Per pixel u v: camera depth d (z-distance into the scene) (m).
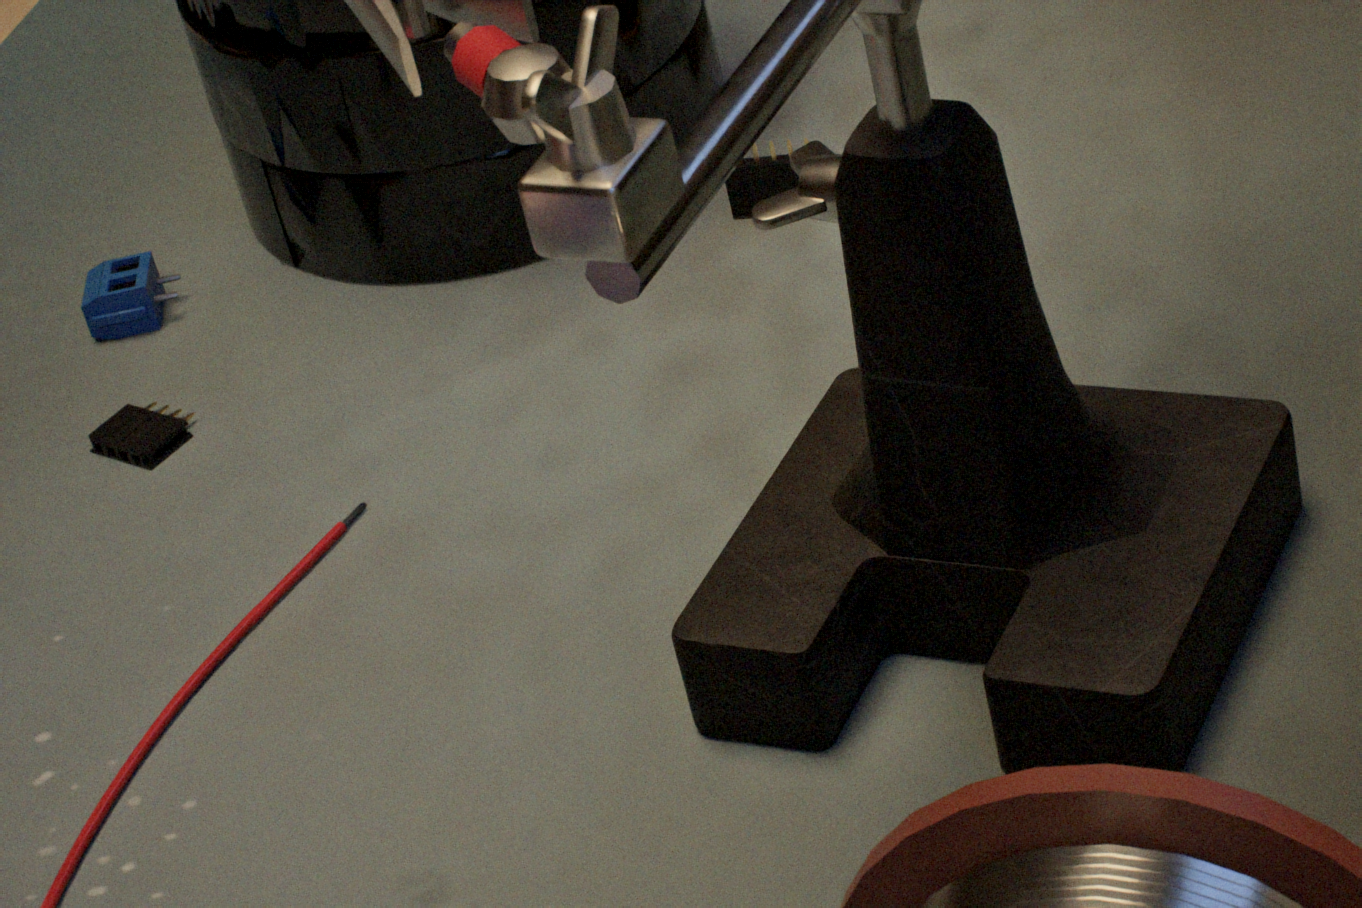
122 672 0.404
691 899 0.349
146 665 0.405
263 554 0.419
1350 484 0.385
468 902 0.356
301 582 0.412
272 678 0.397
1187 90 0.468
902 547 0.365
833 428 0.389
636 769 0.369
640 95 0.463
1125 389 0.384
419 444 0.433
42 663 0.410
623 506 0.412
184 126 0.524
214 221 0.496
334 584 0.411
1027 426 0.354
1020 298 0.350
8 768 0.393
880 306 0.346
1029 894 0.250
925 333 0.346
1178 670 0.344
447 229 0.461
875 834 0.351
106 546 0.428
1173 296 0.425
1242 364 0.409
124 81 0.542
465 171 0.456
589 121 0.274
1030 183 0.456
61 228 0.504
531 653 0.390
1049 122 0.469
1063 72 0.480
